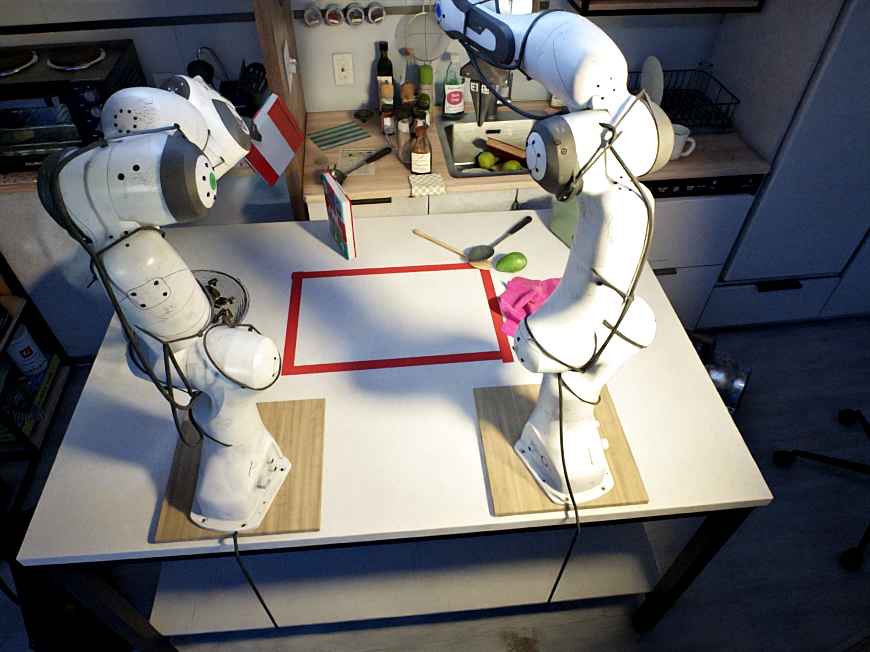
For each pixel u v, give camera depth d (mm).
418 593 1681
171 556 1154
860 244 2393
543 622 1845
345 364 1434
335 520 1152
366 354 1457
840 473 2217
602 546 1780
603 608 1875
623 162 792
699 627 1833
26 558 1092
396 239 1783
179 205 730
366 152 2066
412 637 1813
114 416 1322
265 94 2214
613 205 801
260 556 1754
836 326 2771
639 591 1686
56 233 2078
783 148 1995
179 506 1153
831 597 1894
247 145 1112
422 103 2106
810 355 2640
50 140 2026
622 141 808
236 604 1656
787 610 1867
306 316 1549
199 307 843
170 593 1675
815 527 2065
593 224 828
